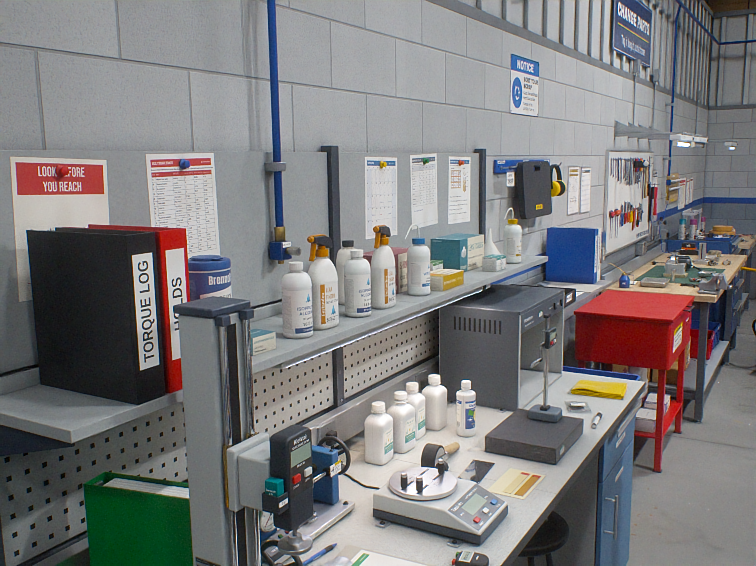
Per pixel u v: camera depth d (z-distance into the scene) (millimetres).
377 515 1916
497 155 3504
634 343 4292
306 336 1764
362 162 2421
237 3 1909
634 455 4608
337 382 2358
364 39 2438
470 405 2468
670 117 7038
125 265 1252
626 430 2966
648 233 6679
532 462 2272
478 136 3296
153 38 1681
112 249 1262
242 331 1296
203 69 1822
